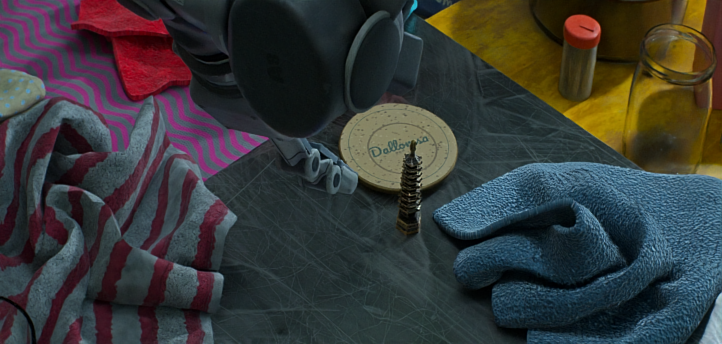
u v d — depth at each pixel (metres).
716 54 1.482
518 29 1.612
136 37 1.121
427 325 0.928
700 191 1.015
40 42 1.130
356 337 0.917
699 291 0.912
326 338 0.915
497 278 0.941
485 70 1.130
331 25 0.571
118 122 1.061
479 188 1.019
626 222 0.937
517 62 1.567
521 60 1.570
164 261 0.908
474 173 1.039
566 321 0.908
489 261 0.928
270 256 0.967
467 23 1.616
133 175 0.953
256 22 0.581
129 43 1.113
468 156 1.053
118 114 1.068
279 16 0.570
